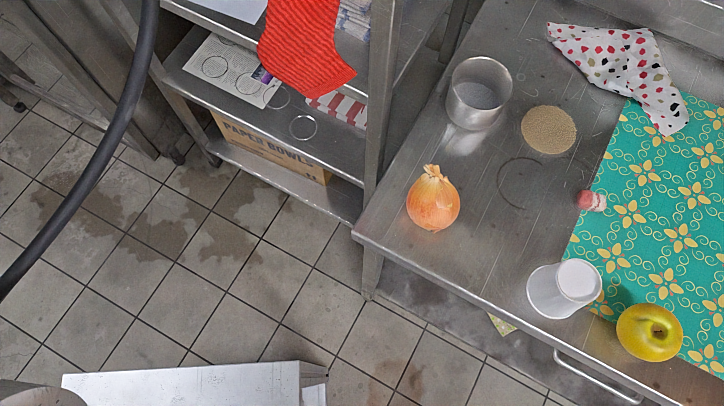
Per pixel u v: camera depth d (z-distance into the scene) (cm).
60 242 154.6
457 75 78.4
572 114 81.0
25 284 149.7
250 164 147.4
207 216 158.1
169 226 156.7
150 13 18.9
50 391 15.8
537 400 138.7
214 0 79.0
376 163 92.2
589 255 72.1
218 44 119.6
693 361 66.8
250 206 159.4
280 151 135.1
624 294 70.1
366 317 146.8
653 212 74.7
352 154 109.0
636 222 74.1
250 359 142.2
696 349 67.4
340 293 149.3
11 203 159.2
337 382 140.1
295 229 156.7
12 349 142.7
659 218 74.3
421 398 138.7
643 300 69.8
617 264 71.7
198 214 158.3
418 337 144.8
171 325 145.5
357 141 110.2
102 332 144.7
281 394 67.7
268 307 147.6
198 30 121.1
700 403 65.0
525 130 78.8
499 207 74.9
